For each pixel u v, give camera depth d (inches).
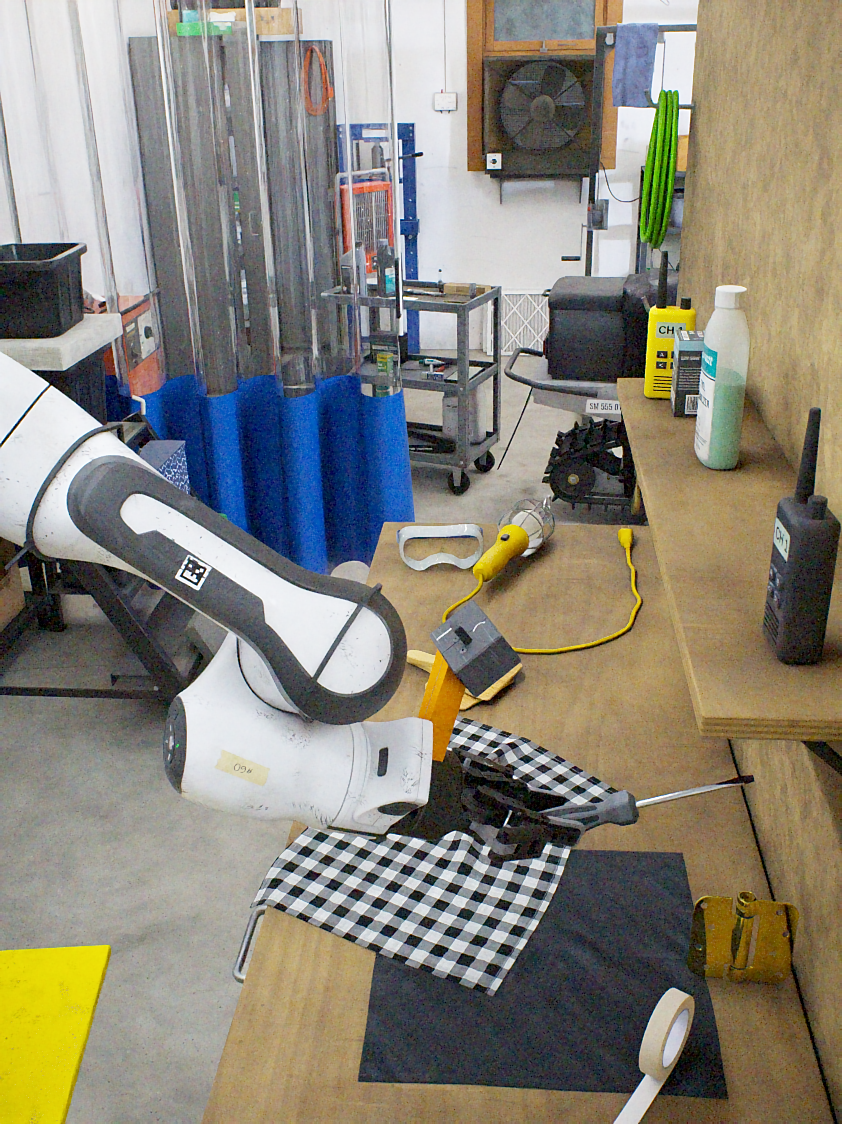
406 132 247.03
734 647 33.50
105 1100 81.44
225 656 32.87
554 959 45.79
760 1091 39.90
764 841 51.56
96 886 102.34
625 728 61.08
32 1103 40.48
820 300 43.42
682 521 42.27
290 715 33.04
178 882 102.62
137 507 28.81
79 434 29.74
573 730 61.01
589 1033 42.36
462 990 44.41
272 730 32.24
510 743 59.22
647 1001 43.71
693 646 33.61
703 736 30.44
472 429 193.25
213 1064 84.15
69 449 29.25
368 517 146.17
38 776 118.05
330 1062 41.43
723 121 65.84
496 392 194.05
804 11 46.69
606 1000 43.80
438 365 193.77
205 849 106.77
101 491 28.61
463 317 174.21
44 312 116.29
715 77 68.95
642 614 73.10
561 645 69.59
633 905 48.57
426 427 202.21
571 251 265.68
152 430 134.83
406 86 253.26
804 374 45.72
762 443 50.15
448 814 34.50
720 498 44.29
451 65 250.59
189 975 92.29
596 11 243.62
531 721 61.90
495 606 74.56
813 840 43.03
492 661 32.97
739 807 54.63
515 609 74.11
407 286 192.29
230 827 109.70
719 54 67.62
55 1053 42.49
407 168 250.67
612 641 69.91
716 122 68.31
